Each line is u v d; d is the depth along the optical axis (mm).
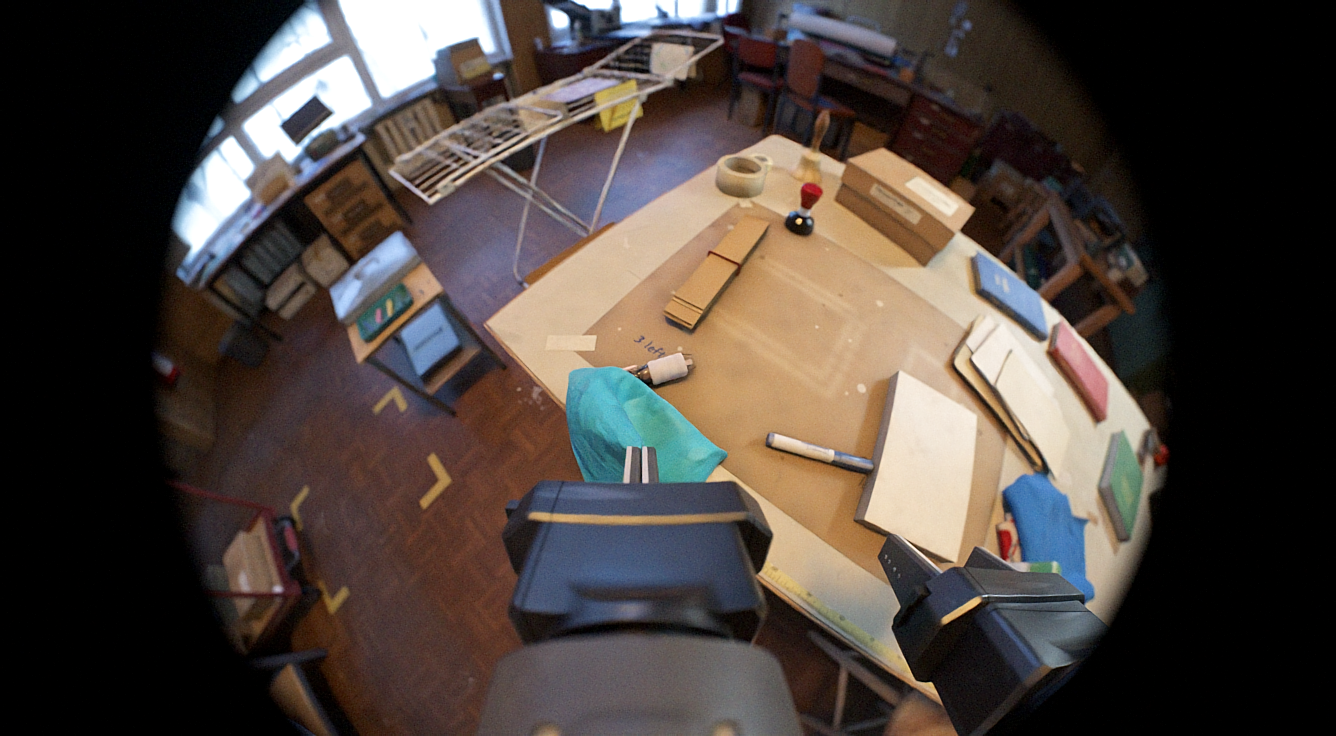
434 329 1095
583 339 407
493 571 885
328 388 1203
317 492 953
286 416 1119
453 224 1762
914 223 451
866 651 229
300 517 887
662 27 2058
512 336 413
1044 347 405
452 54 1325
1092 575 200
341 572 810
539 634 78
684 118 2467
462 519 962
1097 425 319
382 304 757
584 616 71
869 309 432
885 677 678
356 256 1572
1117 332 1186
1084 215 770
